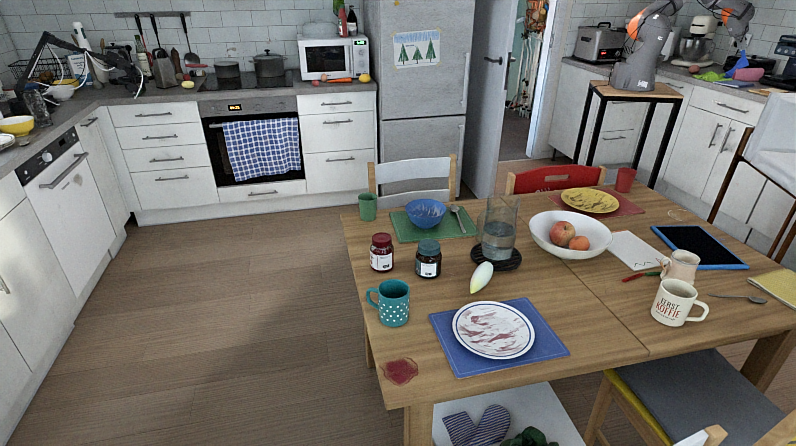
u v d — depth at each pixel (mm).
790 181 1848
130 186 2806
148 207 2900
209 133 2753
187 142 2750
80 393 1824
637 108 3371
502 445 1106
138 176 2786
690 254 1230
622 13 3569
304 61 2774
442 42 2709
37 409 1758
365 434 1659
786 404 1767
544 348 1037
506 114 5349
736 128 2707
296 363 1960
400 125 2917
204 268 2591
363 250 1414
